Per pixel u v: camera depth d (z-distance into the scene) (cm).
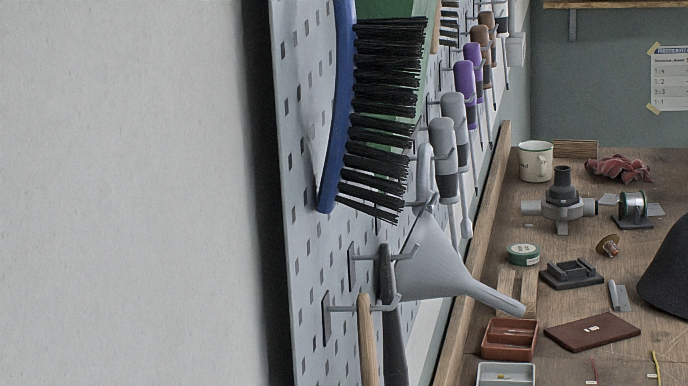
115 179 63.3
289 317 100.2
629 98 457.7
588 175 296.1
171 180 71.7
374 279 123.6
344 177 95.9
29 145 53.6
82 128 59.1
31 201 53.9
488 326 214.5
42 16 54.7
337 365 106.3
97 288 61.2
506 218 271.2
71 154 57.9
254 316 89.8
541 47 457.7
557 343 212.3
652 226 261.0
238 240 85.4
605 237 245.7
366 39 93.1
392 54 93.2
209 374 79.4
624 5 414.7
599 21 450.6
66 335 57.7
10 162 51.9
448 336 200.9
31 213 53.9
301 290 92.7
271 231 94.1
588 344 209.0
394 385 113.0
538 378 200.7
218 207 80.7
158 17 69.1
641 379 198.7
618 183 289.5
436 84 169.2
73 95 58.0
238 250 85.4
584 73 457.8
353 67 91.8
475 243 238.9
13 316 52.4
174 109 72.0
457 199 150.0
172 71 71.5
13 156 52.1
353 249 111.5
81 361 59.4
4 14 51.2
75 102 58.3
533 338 209.1
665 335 213.2
